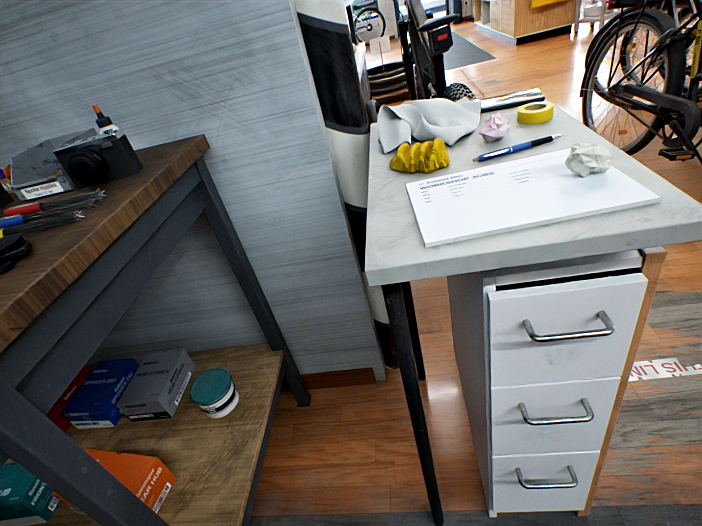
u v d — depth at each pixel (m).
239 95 0.768
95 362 1.305
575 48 4.107
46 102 0.802
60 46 0.738
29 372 0.424
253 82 0.752
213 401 0.916
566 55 3.964
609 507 0.849
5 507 0.795
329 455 1.095
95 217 0.526
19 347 0.398
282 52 0.718
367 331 1.132
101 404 0.985
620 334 0.507
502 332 0.519
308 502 1.005
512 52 4.648
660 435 0.940
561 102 2.914
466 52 5.282
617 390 0.573
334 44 0.748
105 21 0.708
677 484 0.853
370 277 0.440
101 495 0.461
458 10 7.789
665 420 0.964
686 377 1.038
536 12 4.658
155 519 0.539
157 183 0.626
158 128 0.819
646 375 1.067
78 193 0.649
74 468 0.432
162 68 0.749
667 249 1.434
